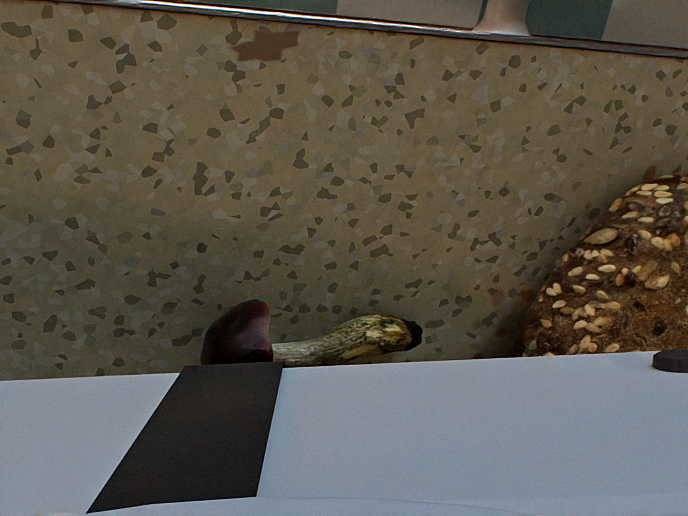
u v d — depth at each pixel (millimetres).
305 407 96
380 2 1061
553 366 106
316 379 108
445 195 244
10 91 196
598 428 83
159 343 243
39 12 189
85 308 230
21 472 82
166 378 113
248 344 218
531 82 233
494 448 80
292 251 239
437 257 255
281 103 216
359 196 236
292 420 92
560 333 258
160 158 214
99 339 237
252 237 233
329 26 209
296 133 221
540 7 1125
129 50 199
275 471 78
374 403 96
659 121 252
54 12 190
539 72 232
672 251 247
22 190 209
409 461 78
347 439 85
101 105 203
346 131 225
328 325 256
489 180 246
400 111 226
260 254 237
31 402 106
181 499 70
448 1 1086
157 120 209
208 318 243
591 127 246
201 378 109
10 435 93
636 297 250
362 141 228
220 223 229
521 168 247
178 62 203
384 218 242
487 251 259
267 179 226
